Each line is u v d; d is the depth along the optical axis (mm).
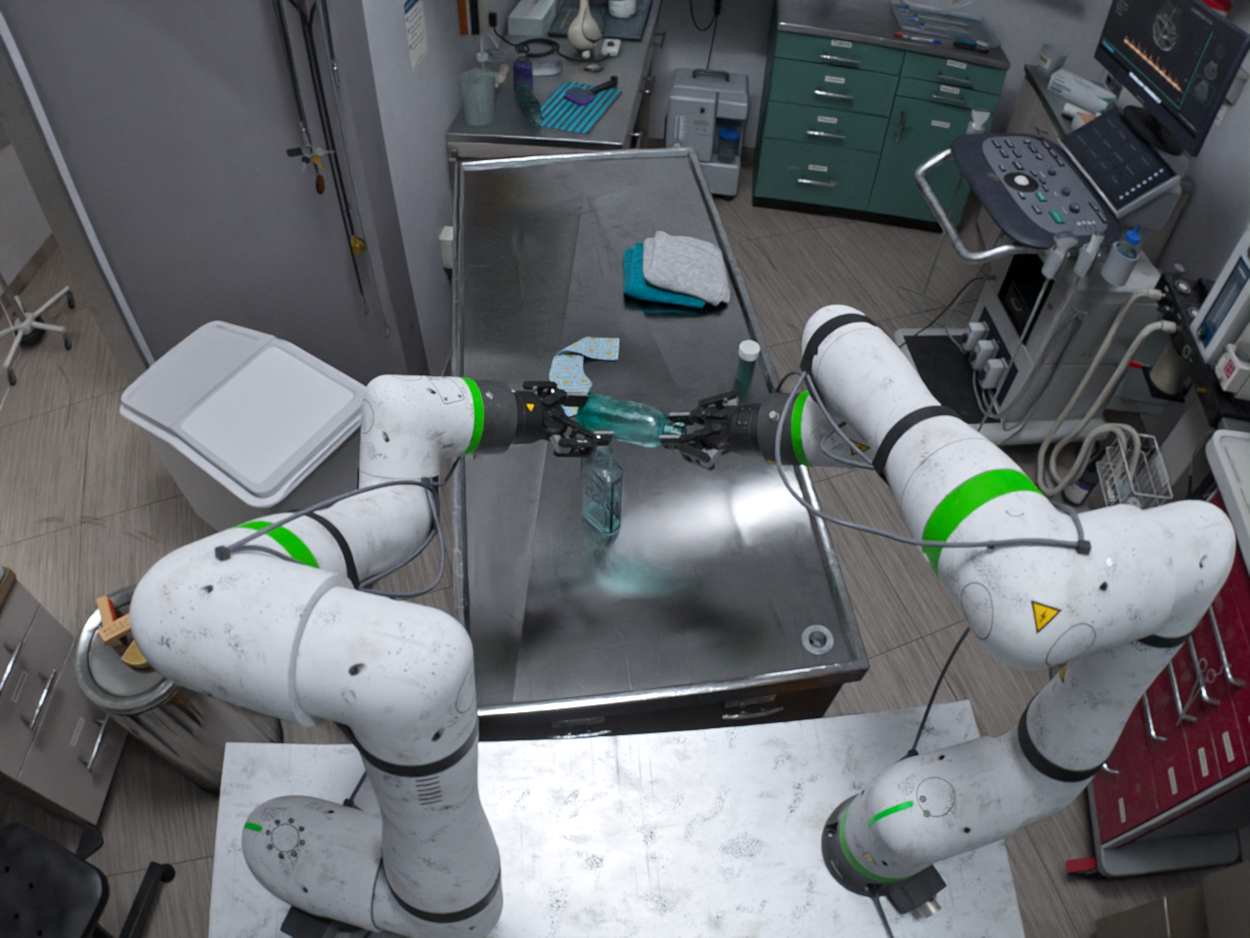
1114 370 2347
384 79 1870
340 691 571
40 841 1278
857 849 958
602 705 1216
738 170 3376
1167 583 608
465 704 610
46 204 1936
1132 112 1928
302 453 1731
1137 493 1969
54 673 1561
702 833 1086
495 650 1280
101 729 1749
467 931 803
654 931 1000
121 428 2685
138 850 1810
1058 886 1805
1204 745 1394
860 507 2545
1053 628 595
